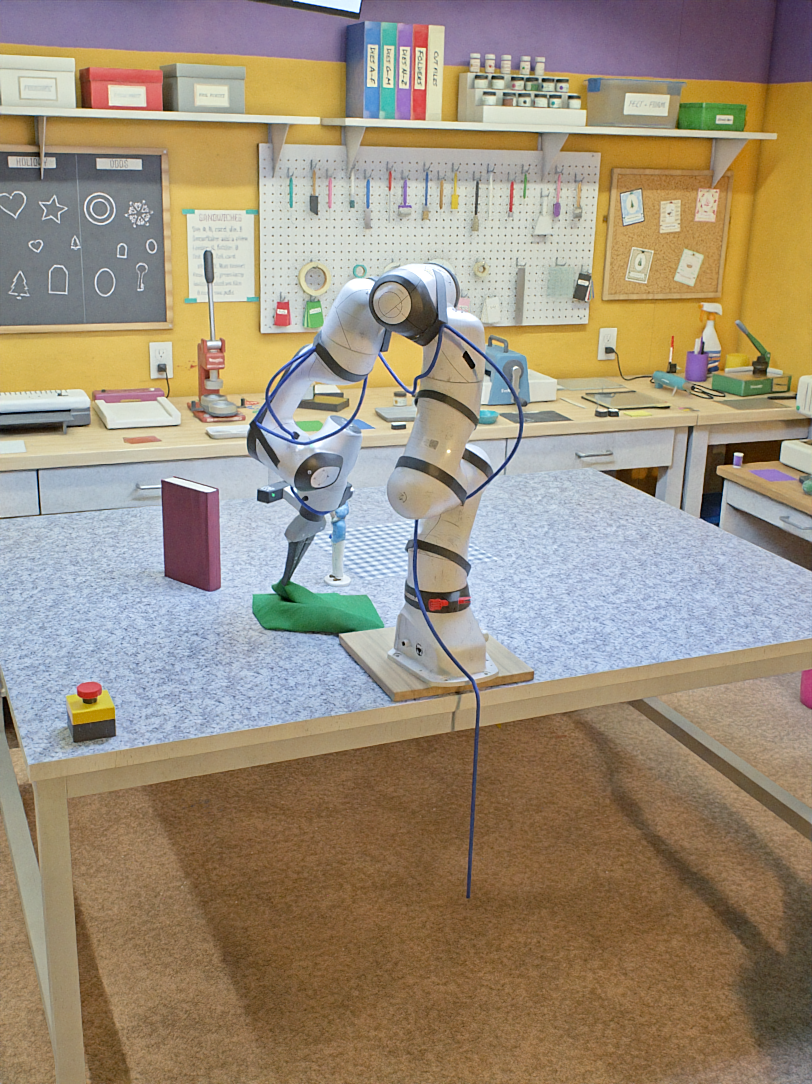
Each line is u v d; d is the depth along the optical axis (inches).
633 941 109.35
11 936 107.46
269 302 154.53
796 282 169.81
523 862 120.77
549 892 116.09
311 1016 98.86
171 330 152.15
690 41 165.60
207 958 105.39
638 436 152.39
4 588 102.39
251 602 101.00
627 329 175.86
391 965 105.21
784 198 170.55
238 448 133.38
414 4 150.67
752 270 178.47
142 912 111.29
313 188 150.89
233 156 148.40
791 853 123.71
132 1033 96.41
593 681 89.83
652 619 100.00
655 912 113.56
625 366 177.64
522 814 129.34
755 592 106.75
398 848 122.49
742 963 106.85
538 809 130.40
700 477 158.69
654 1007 101.09
